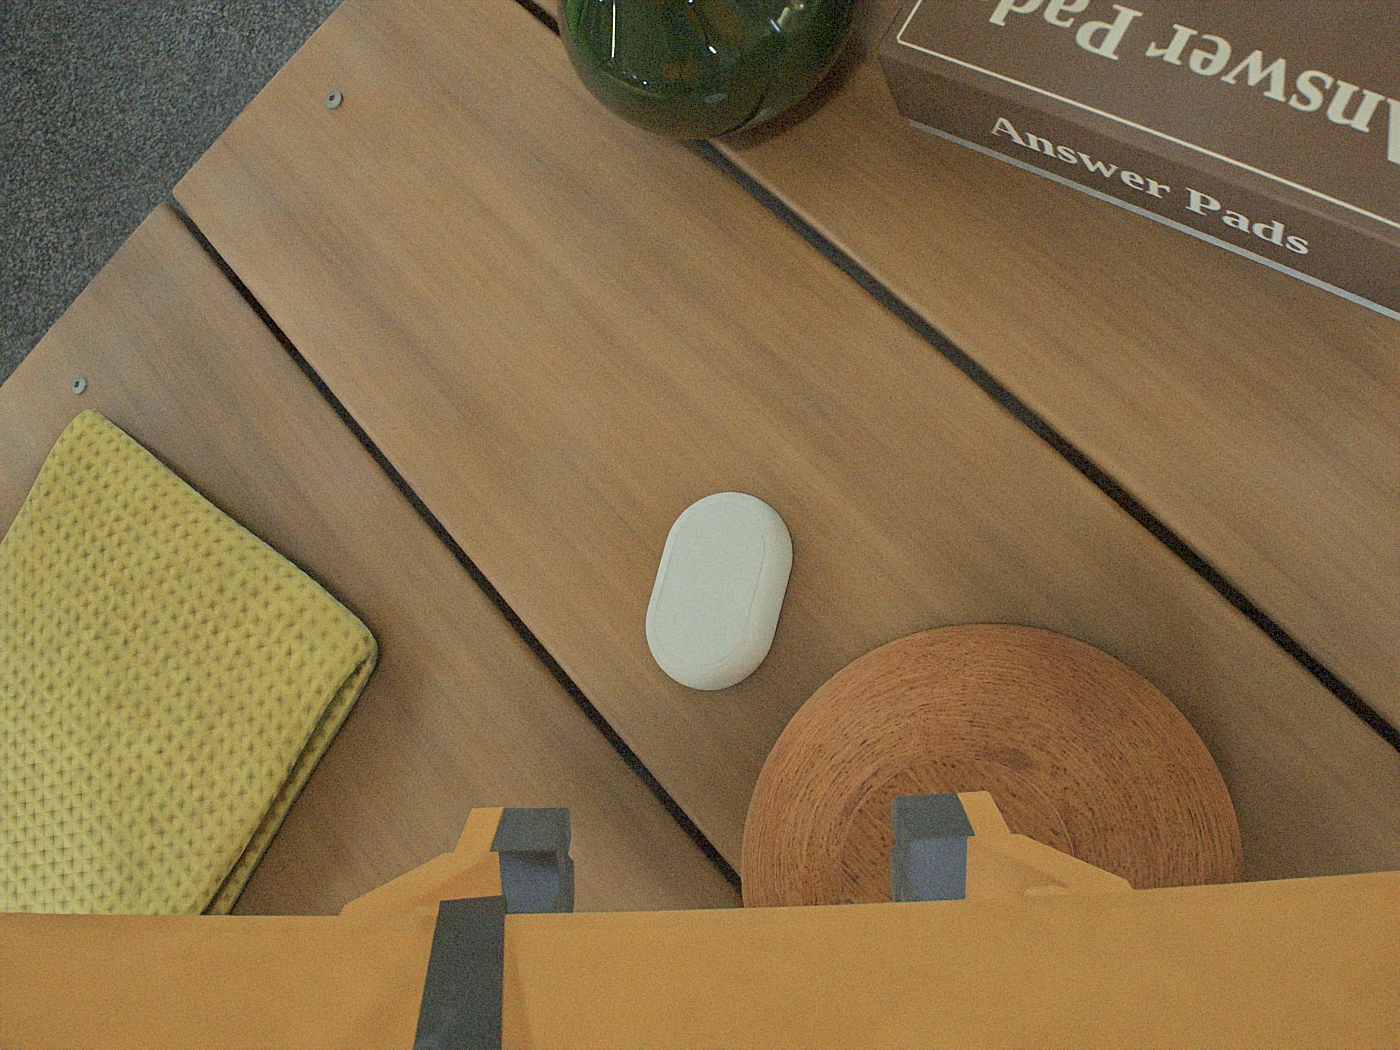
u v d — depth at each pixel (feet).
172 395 1.401
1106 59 0.974
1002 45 1.008
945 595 1.049
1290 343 0.999
